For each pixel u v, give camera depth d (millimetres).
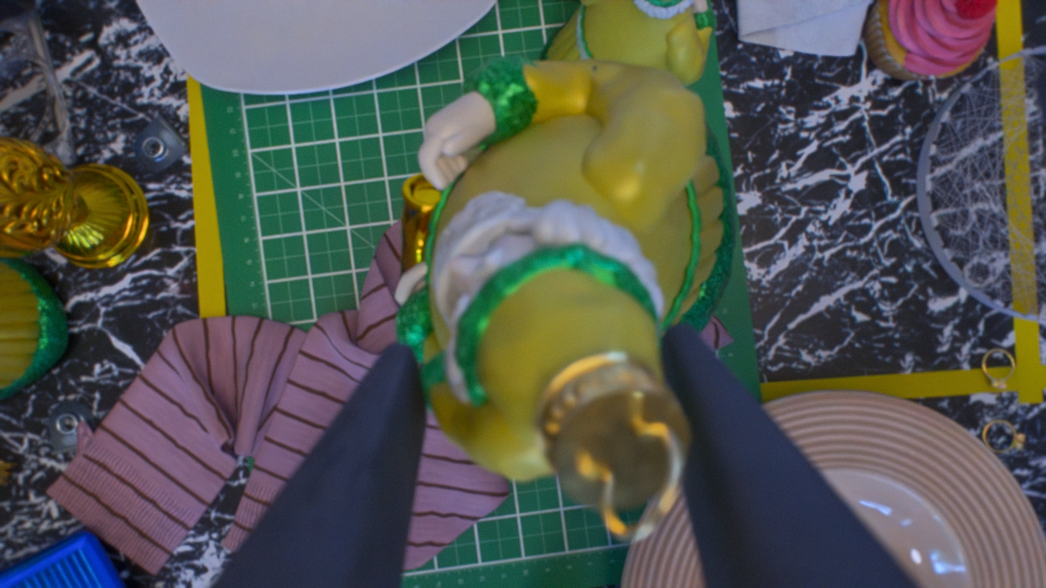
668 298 143
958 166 466
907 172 466
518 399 78
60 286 454
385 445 82
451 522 453
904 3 422
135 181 453
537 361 76
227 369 453
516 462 83
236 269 454
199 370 444
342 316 439
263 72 434
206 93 454
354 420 84
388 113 456
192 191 456
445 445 442
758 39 463
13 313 420
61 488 450
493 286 84
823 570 61
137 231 450
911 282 465
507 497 457
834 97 465
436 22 439
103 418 455
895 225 465
